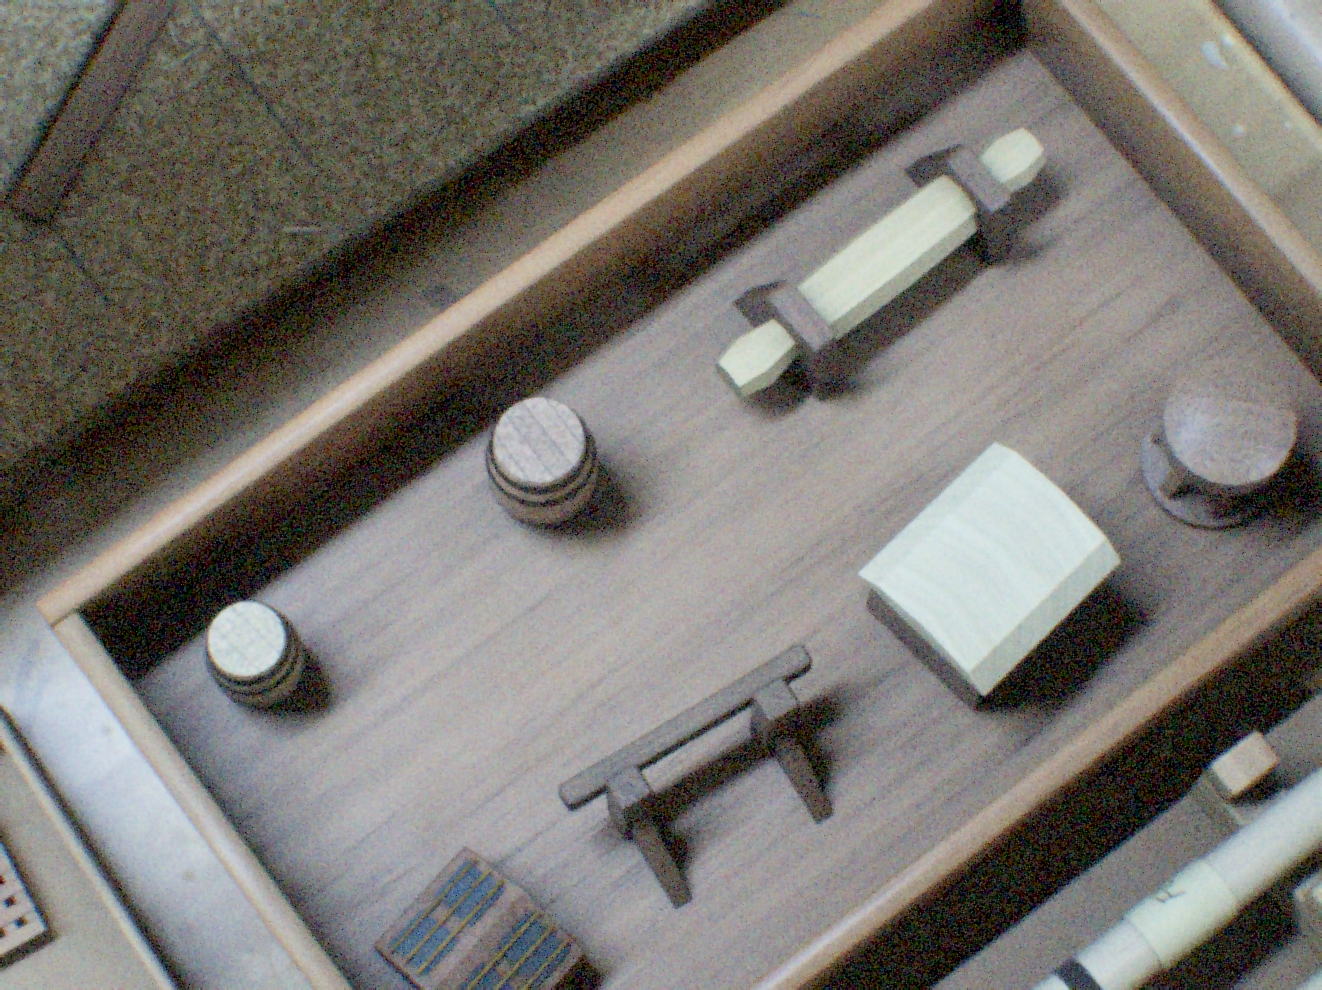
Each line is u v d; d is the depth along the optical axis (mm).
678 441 620
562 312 623
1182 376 595
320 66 631
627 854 596
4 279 618
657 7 634
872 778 600
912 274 614
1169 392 623
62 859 599
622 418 622
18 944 589
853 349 626
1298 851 567
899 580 581
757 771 601
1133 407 622
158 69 631
